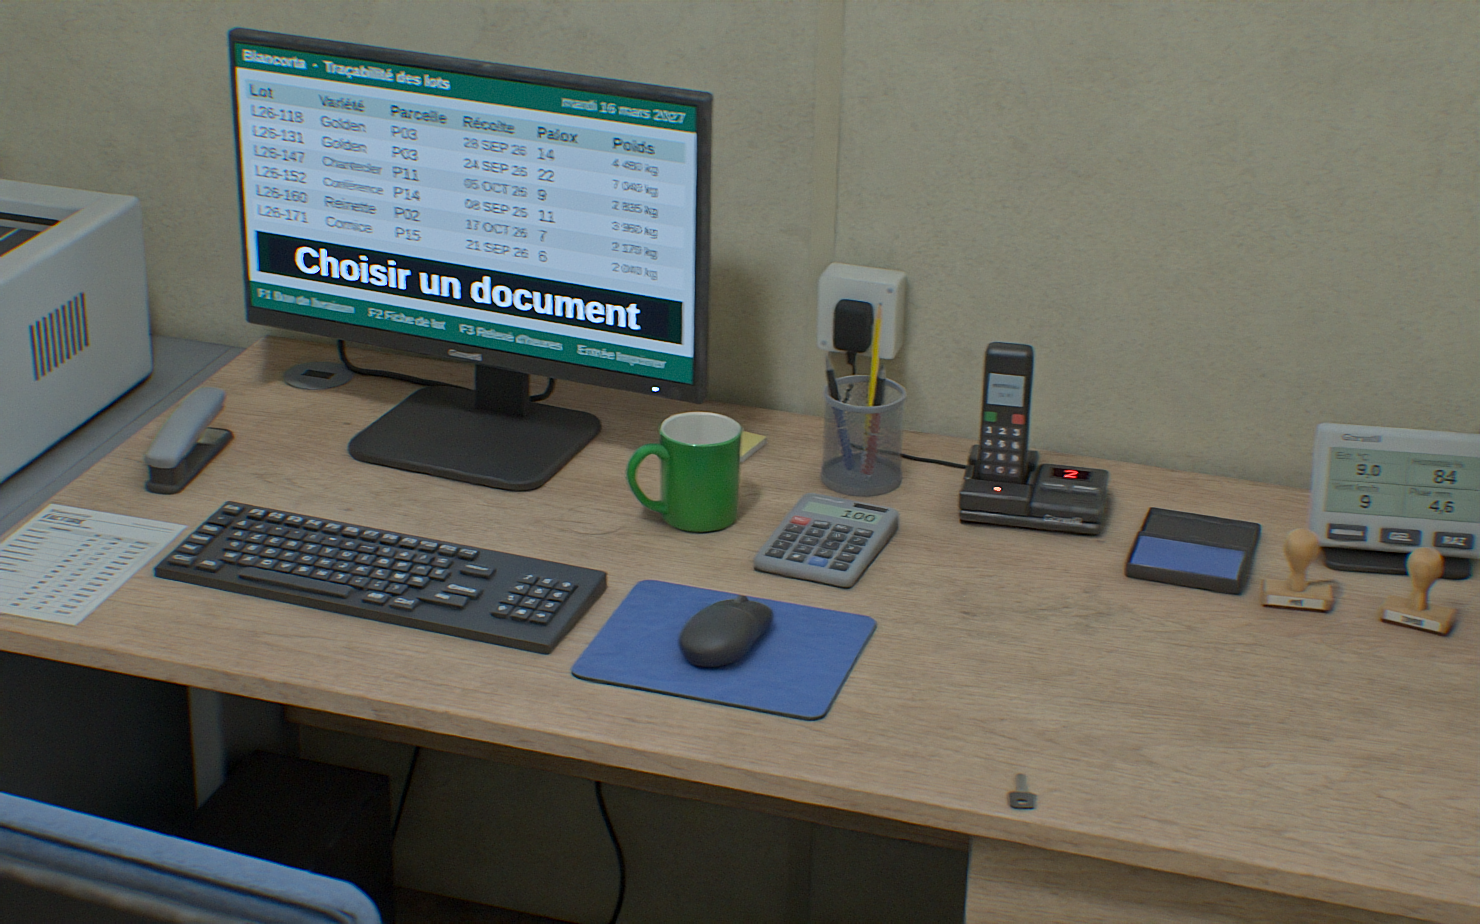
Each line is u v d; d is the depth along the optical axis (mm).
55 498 2493
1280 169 2469
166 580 2343
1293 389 2555
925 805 2035
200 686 2214
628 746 2101
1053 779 2066
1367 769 2091
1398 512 2410
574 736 2113
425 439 2610
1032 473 2512
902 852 2924
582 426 2648
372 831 2732
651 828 3019
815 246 2648
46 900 1662
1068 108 2509
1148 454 2632
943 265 2616
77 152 2882
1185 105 2472
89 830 1671
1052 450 2663
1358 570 2411
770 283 2684
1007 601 2344
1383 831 2008
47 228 2711
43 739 2589
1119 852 1998
